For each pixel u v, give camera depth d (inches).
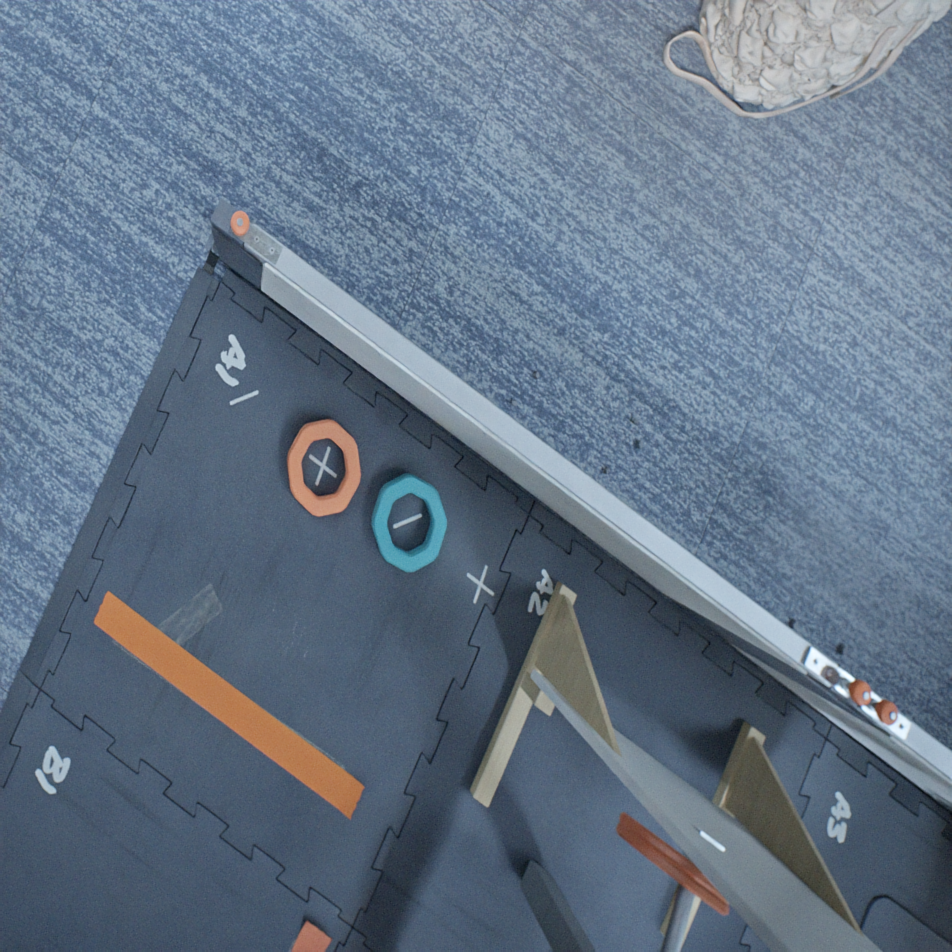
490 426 31.59
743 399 43.40
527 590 42.38
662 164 44.21
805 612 42.68
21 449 43.21
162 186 44.09
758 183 44.15
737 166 44.21
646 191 44.11
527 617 42.29
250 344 43.17
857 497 43.07
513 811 41.66
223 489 42.70
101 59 44.53
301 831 41.59
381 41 44.61
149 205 44.03
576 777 41.77
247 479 42.73
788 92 41.59
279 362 43.12
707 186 44.14
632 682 42.08
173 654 42.13
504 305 43.71
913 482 43.12
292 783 41.75
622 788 41.73
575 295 43.75
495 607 42.32
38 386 43.42
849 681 30.61
